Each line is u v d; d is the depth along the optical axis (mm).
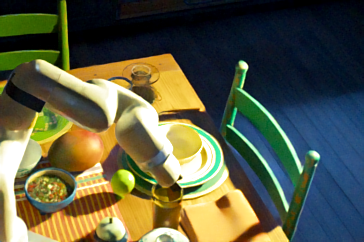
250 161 2353
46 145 2291
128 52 3989
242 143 2375
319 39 4111
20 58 2707
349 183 3279
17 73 1648
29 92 1624
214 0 4041
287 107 3665
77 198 2124
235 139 2405
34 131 2329
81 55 3961
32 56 2712
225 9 4227
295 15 4289
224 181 2188
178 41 4073
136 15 4004
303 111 3644
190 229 2041
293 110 3649
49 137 2311
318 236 3048
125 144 1658
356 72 3889
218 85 3787
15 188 2149
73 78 1649
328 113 3636
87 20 3931
